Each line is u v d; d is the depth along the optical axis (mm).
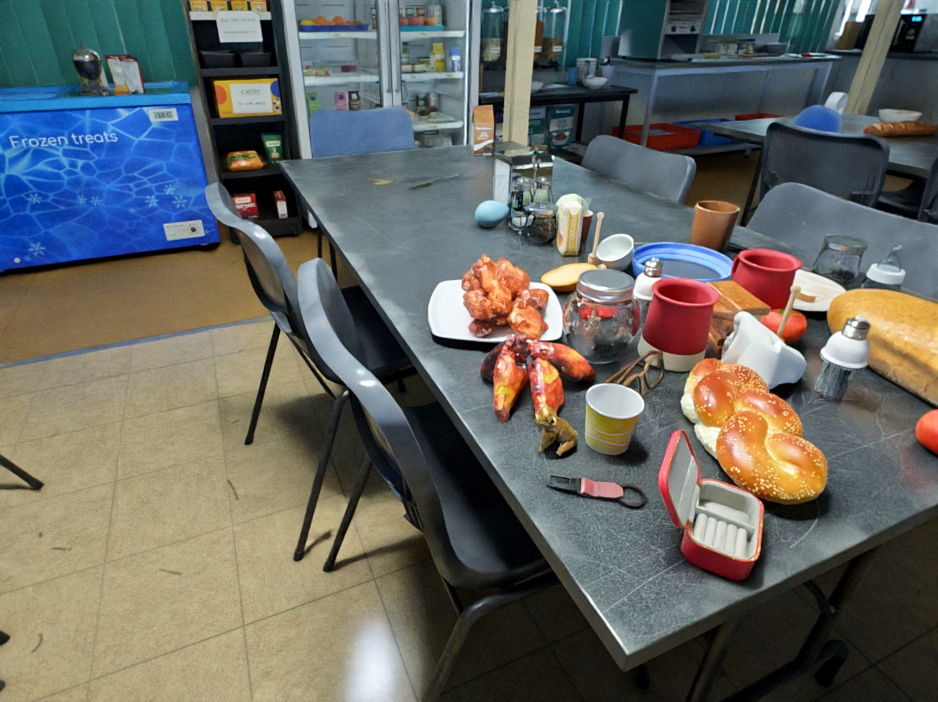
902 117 2336
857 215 1173
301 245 3217
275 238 3316
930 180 1686
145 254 3090
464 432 669
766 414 609
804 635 1197
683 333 731
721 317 778
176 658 1150
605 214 1362
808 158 2009
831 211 1221
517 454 617
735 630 736
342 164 1813
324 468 1282
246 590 1287
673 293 785
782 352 688
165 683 1107
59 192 2694
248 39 2748
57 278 2806
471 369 766
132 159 2751
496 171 1331
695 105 4944
